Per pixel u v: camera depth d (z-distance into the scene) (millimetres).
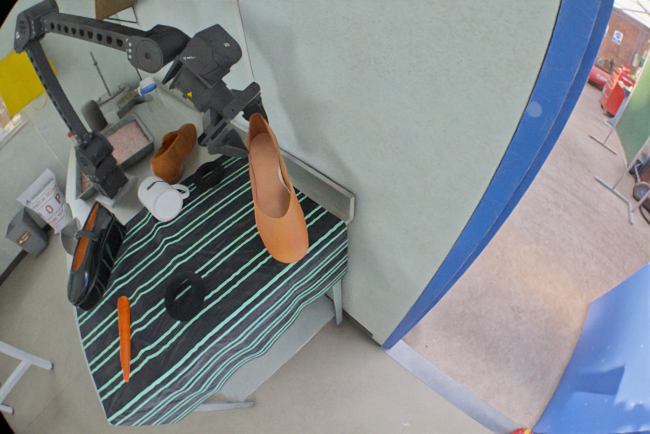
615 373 500
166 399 346
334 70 320
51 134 1290
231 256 473
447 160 287
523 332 1045
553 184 1706
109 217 455
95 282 387
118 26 243
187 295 421
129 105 1021
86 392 822
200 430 824
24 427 484
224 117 315
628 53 2739
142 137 779
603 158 1993
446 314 1159
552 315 1071
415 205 380
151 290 424
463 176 283
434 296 497
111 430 725
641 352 425
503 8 136
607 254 1249
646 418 218
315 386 983
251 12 342
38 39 220
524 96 174
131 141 776
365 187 446
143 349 343
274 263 461
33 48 218
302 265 467
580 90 135
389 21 218
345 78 317
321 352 1081
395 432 836
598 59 3384
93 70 1342
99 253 415
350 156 421
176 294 414
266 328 496
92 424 712
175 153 598
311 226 510
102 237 429
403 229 440
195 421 848
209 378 429
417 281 511
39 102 1061
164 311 399
